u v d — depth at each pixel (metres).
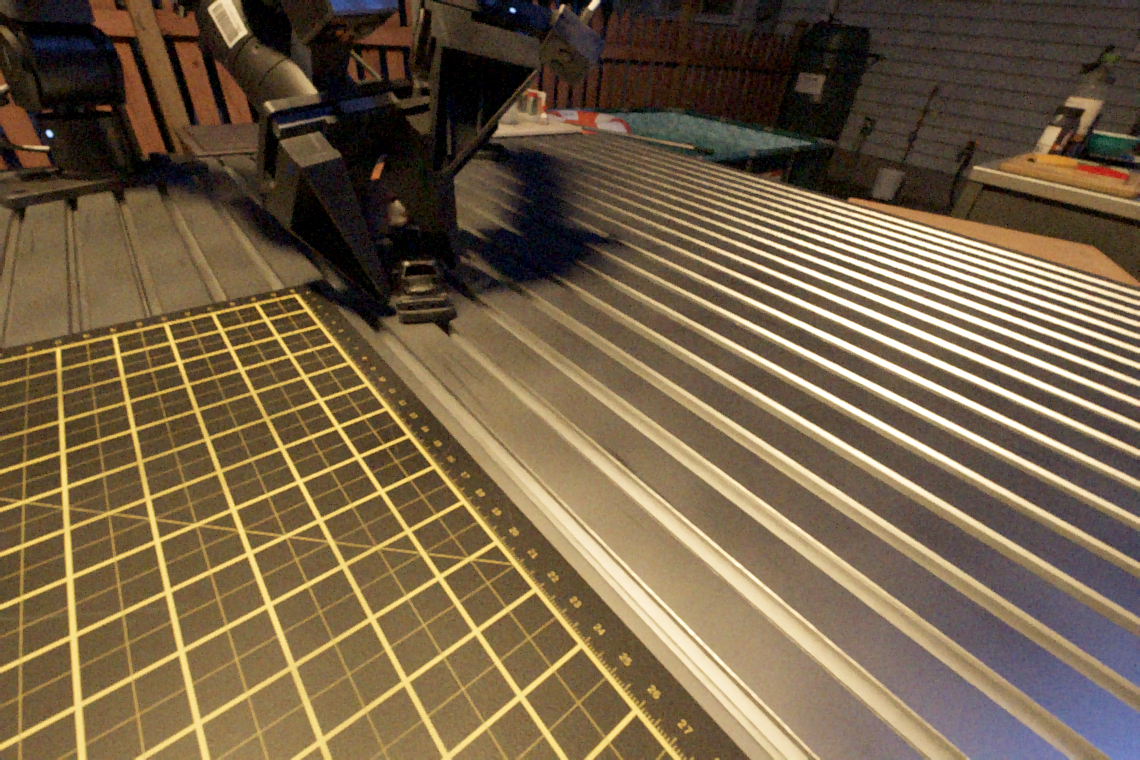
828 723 0.152
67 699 0.137
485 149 0.743
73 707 0.136
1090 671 0.176
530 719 0.144
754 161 2.723
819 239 0.560
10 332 0.283
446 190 0.341
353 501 0.203
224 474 0.209
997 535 0.220
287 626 0.160
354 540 0.188
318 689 0.146
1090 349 0.388
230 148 1.924
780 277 0.455
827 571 0.207
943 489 0.241
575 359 0.309
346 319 0.321
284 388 0.258
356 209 0.293
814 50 4.295
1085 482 0.254
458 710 0.145
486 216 0.533
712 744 0.143
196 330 0.296
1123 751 0.151
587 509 0.213
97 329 0.288
